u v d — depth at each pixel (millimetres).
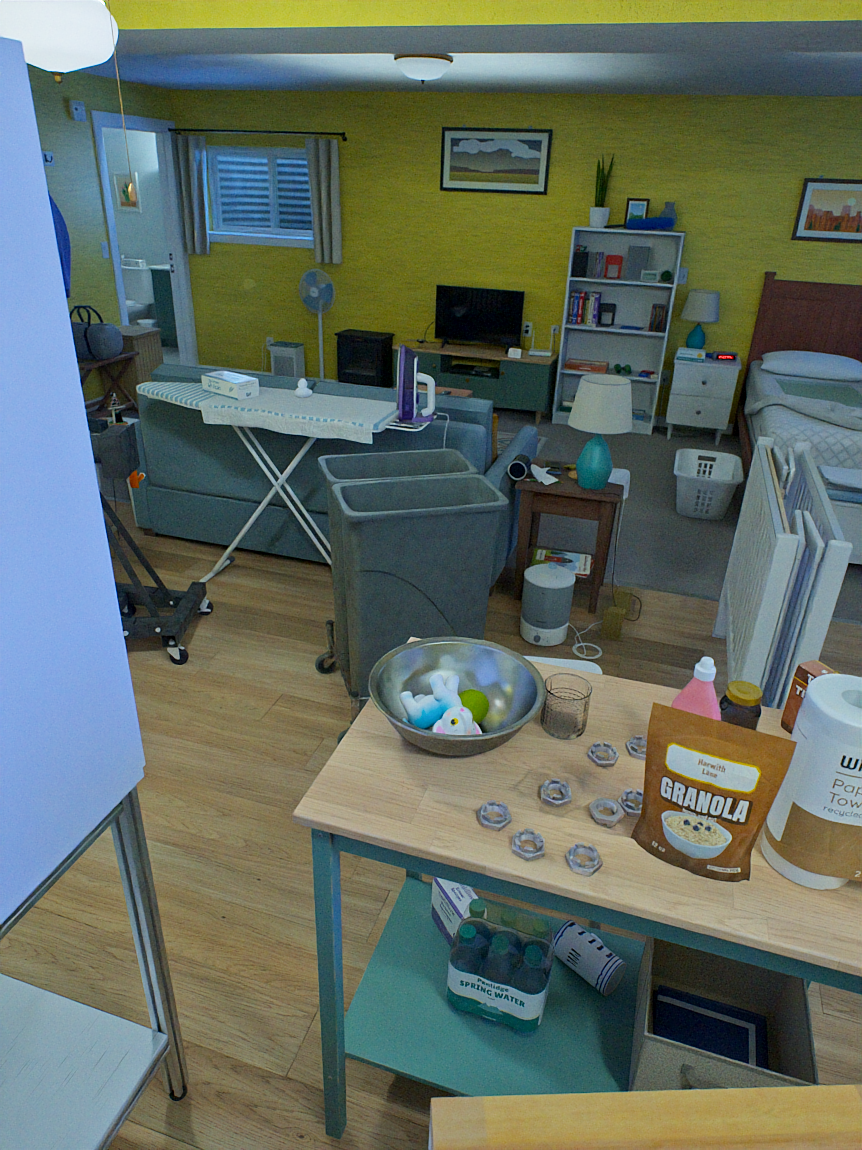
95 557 1064
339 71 5013
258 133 6440
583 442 5971
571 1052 1509
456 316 6354
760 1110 767
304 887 2132
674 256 5880
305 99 6219
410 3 2143
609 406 3130
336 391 3597
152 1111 1610
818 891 1075
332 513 2613
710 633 3446
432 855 1117
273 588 3672
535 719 1399
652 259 5934
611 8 2013
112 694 1150
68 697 1060
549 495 3393
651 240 5881
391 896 2116
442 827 1156
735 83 4820
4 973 1873
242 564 3886
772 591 2220
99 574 1078
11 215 843
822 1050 1777
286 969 1909
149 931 1391
